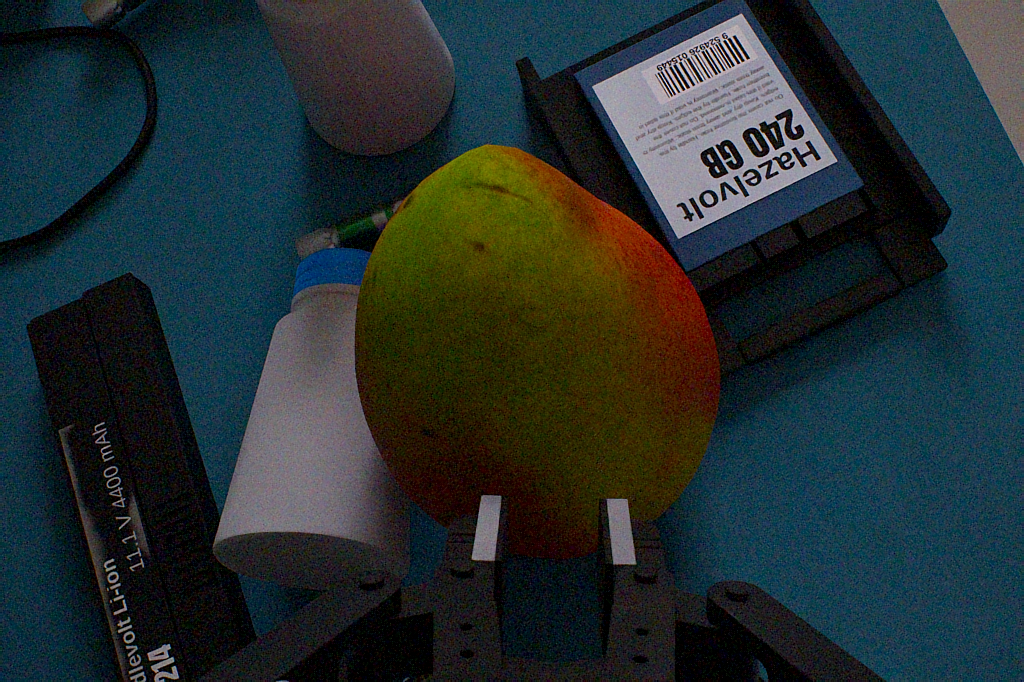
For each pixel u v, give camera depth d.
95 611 0.407
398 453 0.309
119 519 0.397
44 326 0.424
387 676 0.233
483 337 0.279
